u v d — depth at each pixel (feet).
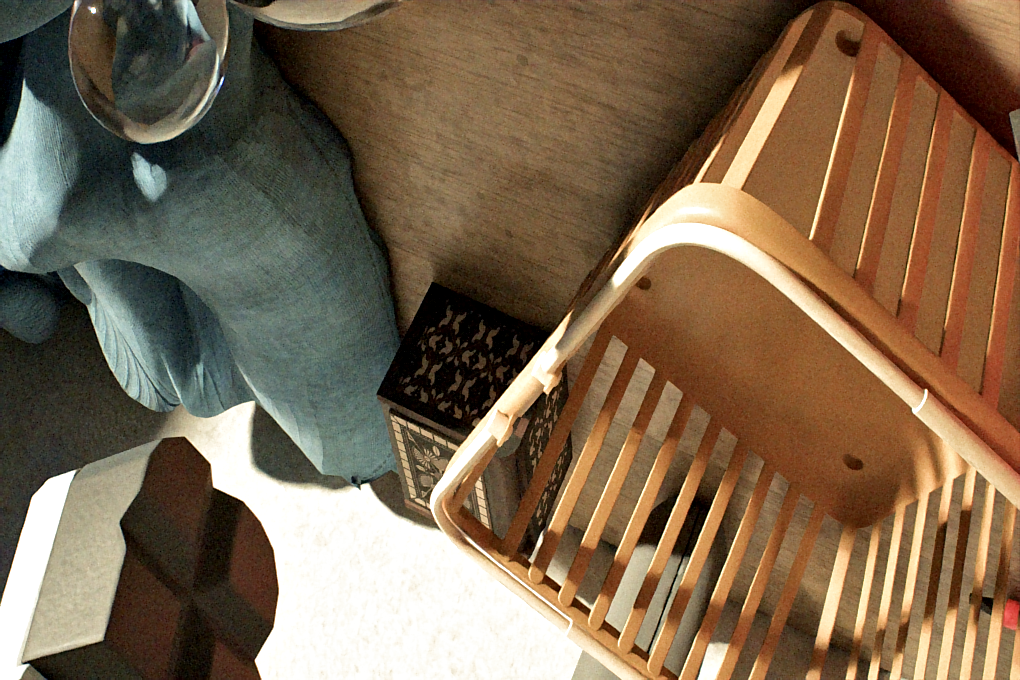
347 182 1.320
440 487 1.078
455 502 1.138
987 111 0.874
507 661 1.598
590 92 1.078
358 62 1.208
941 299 1.016
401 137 1.259
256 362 1.490
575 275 1.274
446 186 1.279
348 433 1.559
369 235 1.379
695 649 1.191
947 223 0.955
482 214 1.281
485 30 1.089
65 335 1.931
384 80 1.208
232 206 1.192
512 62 1.101
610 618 1.373
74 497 0.313
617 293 0.759
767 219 0.689
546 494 1.465
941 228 0.962
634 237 0.762
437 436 1.349
